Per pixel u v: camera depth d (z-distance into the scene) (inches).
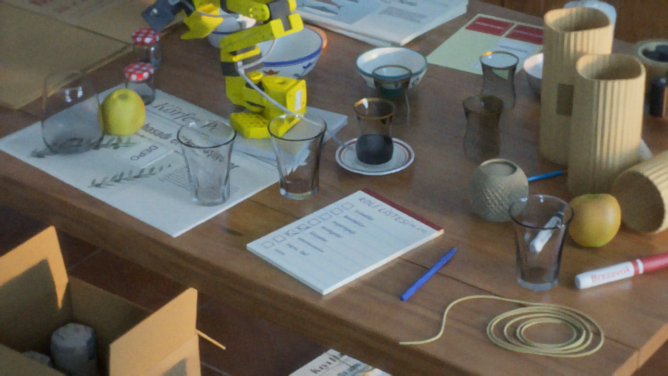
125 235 83.69
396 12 104.90
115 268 134.47
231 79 91.65
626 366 72.21
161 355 110.07
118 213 84.38
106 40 102.32
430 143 90.50
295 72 95.12
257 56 90.93
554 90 86.31
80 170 88.48
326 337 80.88
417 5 105.84
